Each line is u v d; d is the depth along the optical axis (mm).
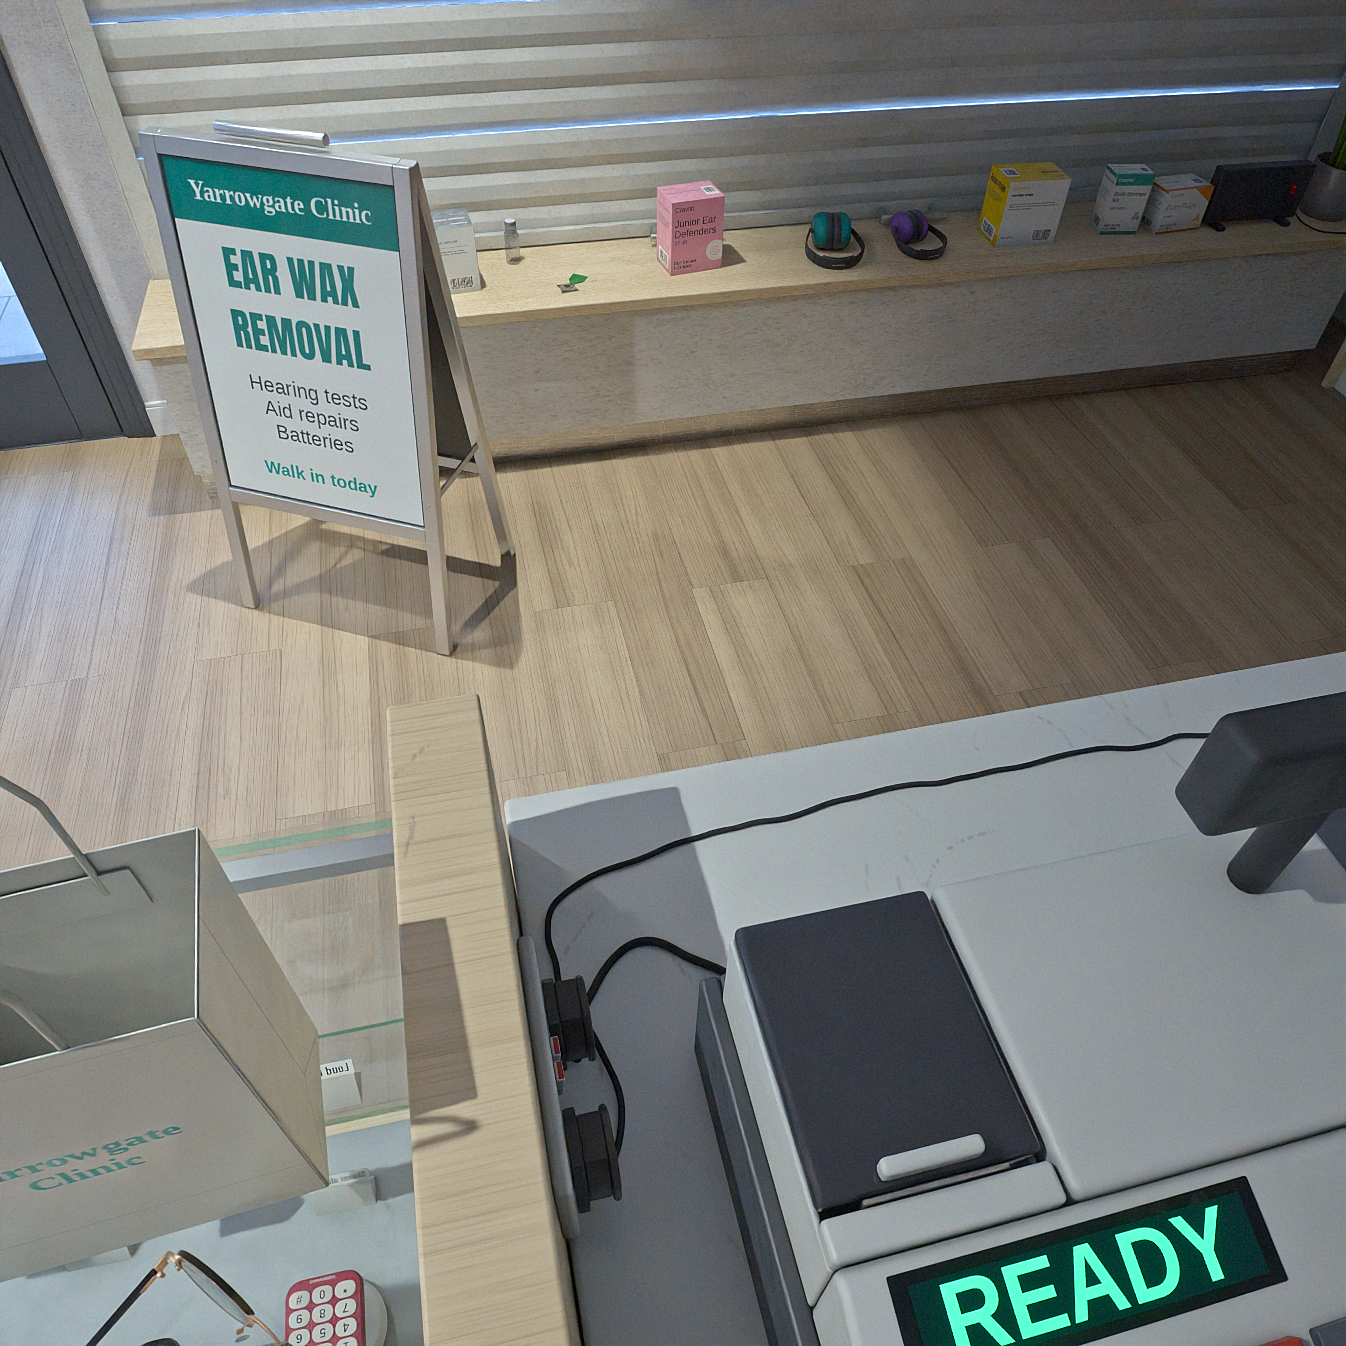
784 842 774
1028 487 2587
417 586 2286
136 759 1937
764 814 791
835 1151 518
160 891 475
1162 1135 448
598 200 2438
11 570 2297
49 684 2063
